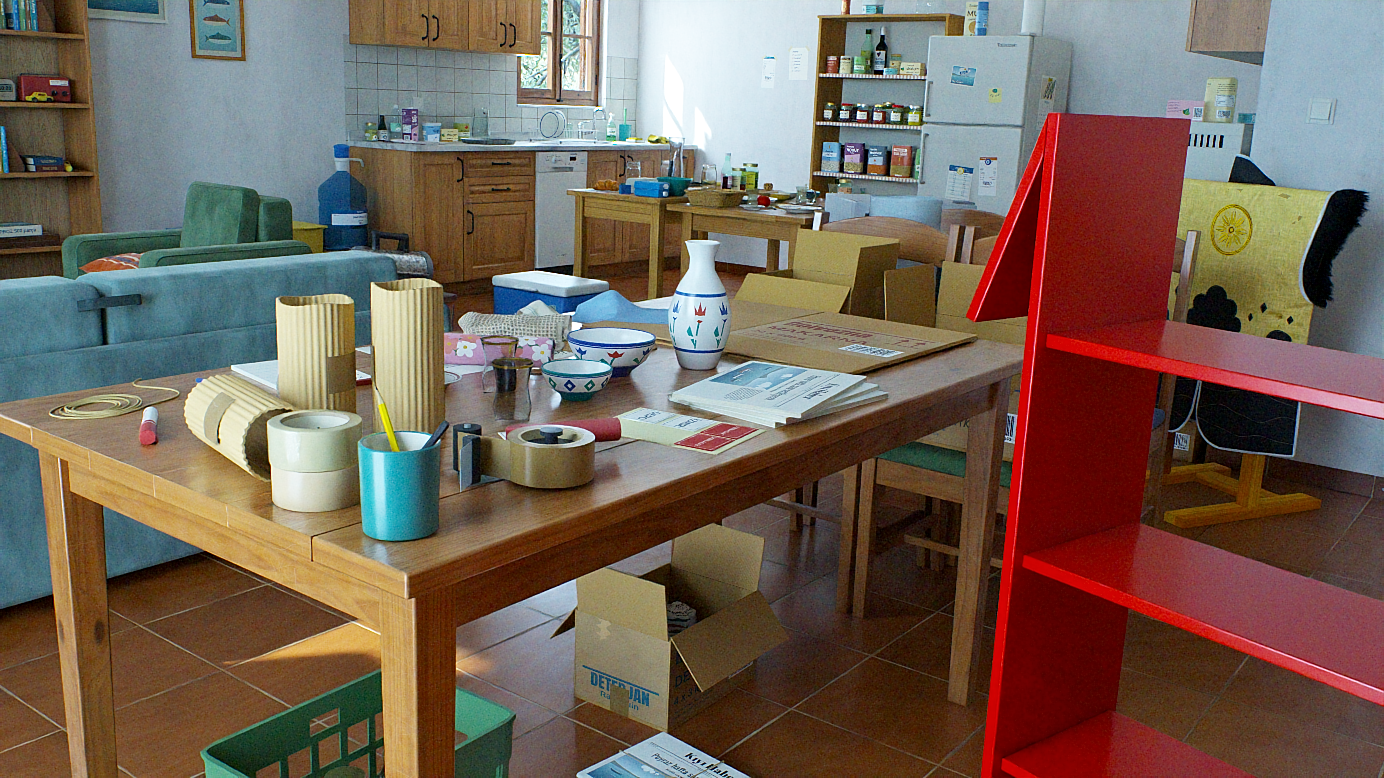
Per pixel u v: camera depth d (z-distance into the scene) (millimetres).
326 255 3413
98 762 1802
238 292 3091
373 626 2795
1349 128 3961
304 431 1295
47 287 2738
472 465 1417
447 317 3577
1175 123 1339
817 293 2894
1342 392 1045
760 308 2692
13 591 2701
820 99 7878
